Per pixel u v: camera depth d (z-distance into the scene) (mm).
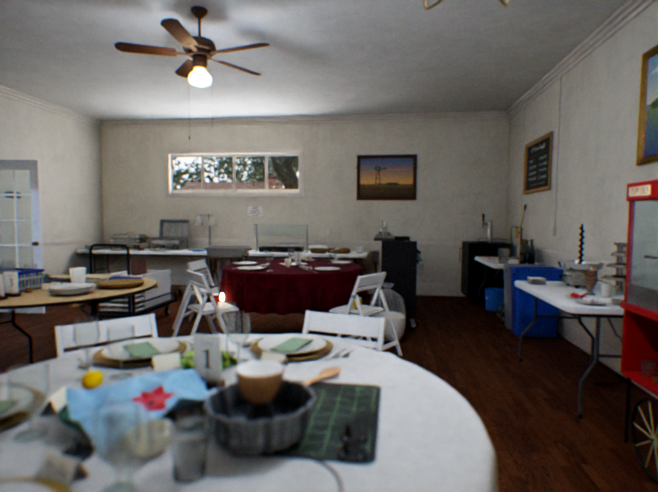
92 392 1174
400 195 7371
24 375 1448
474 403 3062
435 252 7369
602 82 4065
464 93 6075
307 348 1724
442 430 1085
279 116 7475
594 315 2786
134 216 8020
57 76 5465
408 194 7354
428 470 912
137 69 5184
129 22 3943
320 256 6794
